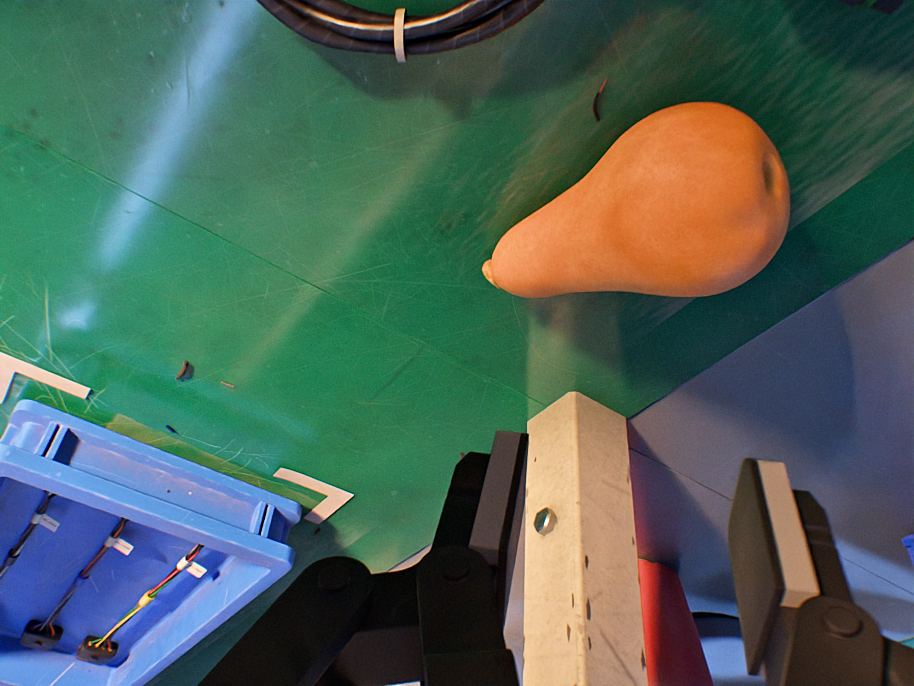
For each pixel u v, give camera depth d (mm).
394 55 280
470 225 335
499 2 255
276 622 119
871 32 261
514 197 323
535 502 395
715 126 248
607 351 388
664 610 512
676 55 272
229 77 292
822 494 468
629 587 358
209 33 279
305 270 363
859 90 276
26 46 288
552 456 400
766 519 141
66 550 586
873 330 364
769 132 291
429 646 116
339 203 332
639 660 337
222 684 110
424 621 120
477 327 382
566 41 271
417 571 128
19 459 420
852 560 524
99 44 285
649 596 517
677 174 245
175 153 319
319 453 475
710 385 402
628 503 389
